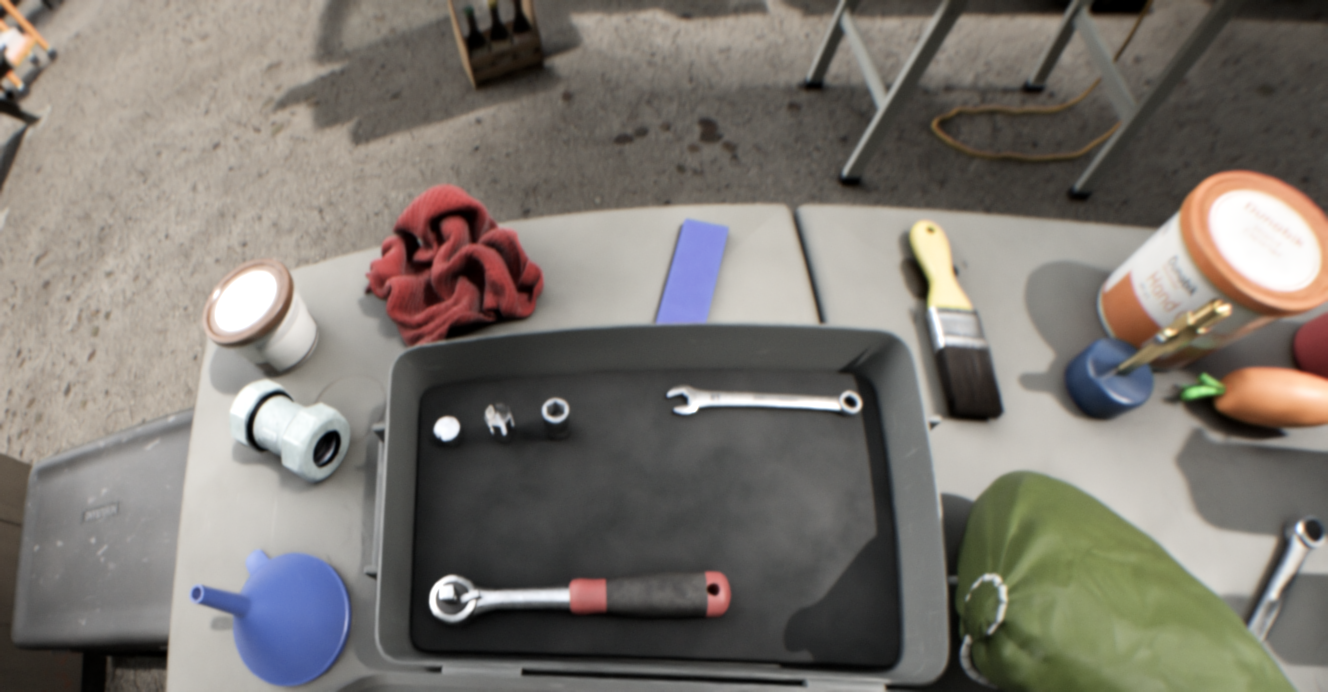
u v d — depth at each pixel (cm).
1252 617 18.0
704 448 31.9
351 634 43.6
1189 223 13.8
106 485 75.7
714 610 30.0
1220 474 18.9
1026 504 18.6
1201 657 11.9
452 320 37.5
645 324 29.7
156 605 70.8
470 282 38.8
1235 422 18.1
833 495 28.9
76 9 222.4
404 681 34.4
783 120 87.6
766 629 30.6
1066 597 15.6
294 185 137.8
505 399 36.7
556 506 35.4
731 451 31.2
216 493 48.9
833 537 28.9
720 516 31.6
